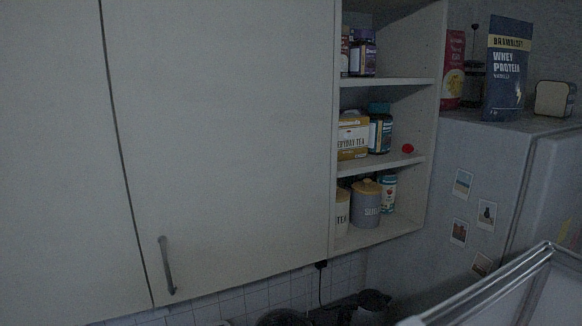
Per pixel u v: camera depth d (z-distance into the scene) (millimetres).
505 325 591
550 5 963
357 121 828
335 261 1269
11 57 414
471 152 780
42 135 466
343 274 1313
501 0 1148
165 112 542
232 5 538
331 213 774
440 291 935
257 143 634
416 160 872
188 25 517
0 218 465
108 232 556
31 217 489
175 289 643
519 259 507
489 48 732
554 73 1012
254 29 567
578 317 476
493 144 718
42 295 529
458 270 862
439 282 936
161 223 595
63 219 514
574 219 779
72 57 455
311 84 649
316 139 693
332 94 682
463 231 831
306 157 695
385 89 1005
